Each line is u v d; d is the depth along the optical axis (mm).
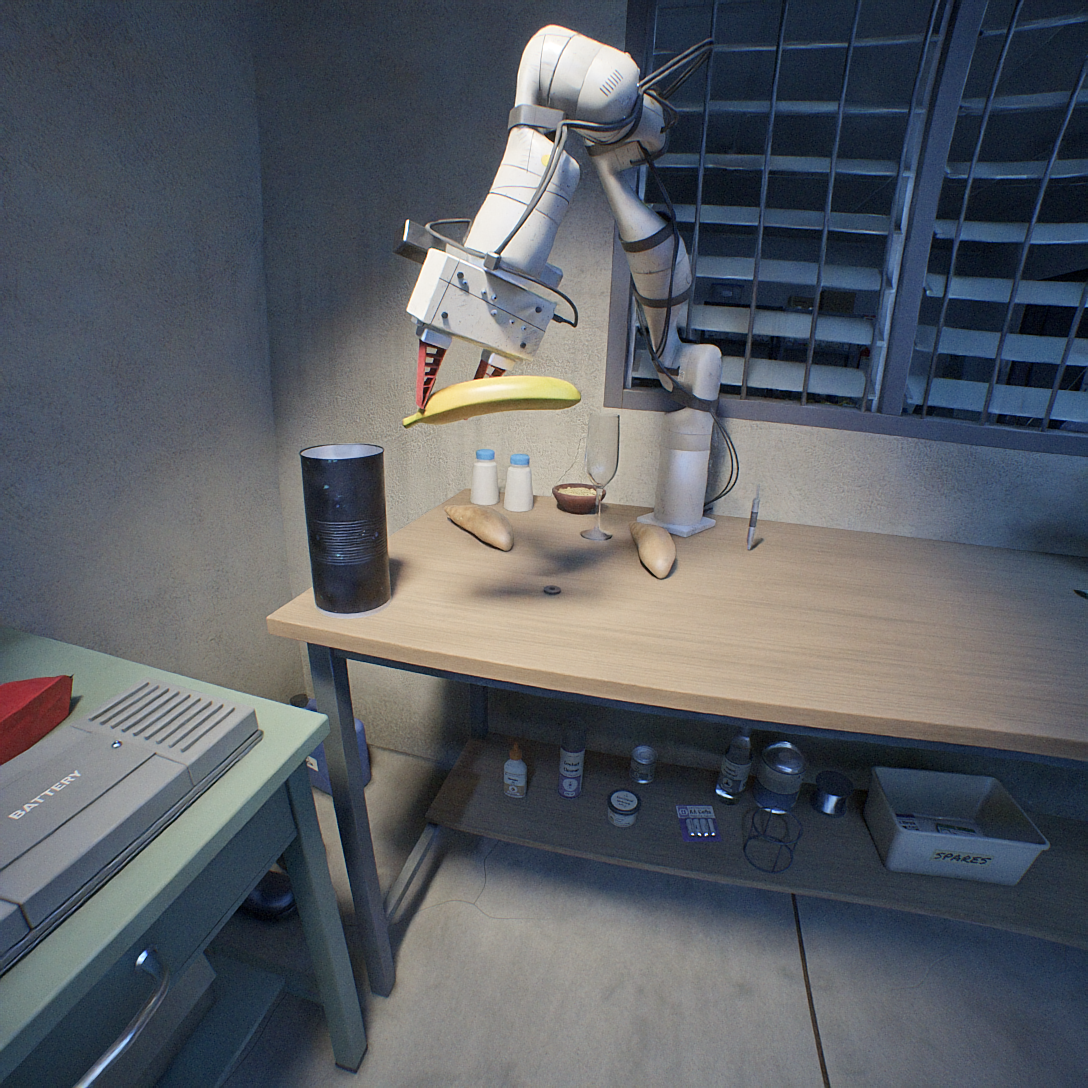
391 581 801
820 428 1122
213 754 530
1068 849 1109
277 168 1200
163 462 1085
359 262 1230
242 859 556
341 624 674
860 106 967
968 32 873
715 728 1397
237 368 1255
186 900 480
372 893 882
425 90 1079
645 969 1056
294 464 1436
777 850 1122
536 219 467
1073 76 2412
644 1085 861
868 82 2525
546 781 1316
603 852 1119
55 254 819
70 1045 387
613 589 811
